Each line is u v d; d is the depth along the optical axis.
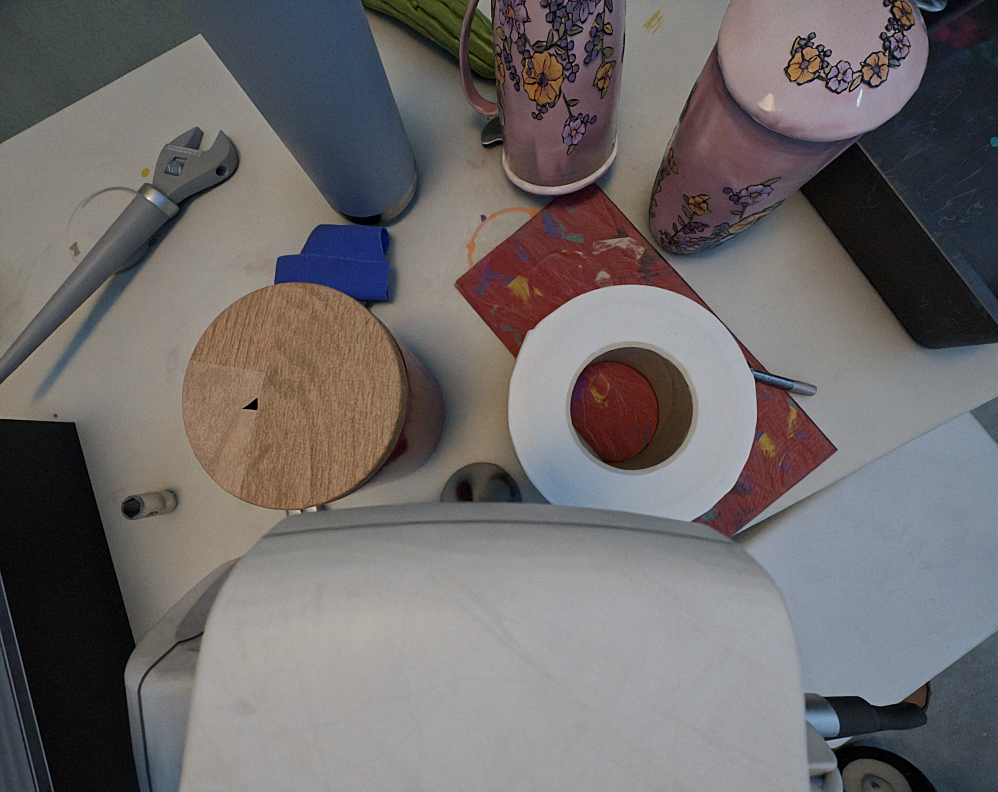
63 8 0.326
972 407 0.277
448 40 0.294
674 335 0.232
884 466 0.616
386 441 0.172
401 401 0.174
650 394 0.286
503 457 0.291
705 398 0.230
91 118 0.333
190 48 0.333
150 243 0.321
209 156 0.309
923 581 0.599
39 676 0.238
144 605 0.297
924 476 0.611
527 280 0.298
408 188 0.290
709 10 0.310
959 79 0.291
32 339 0.285
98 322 0.318
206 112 0.328
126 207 0.298
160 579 0.298
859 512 0.613
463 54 0.254
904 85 0.158
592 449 0.288
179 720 0.089
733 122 0.175
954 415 0.276
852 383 0.281
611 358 0.272
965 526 0.602
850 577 0.606
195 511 0.301
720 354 0.230
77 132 0.333
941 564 0.600
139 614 0.297
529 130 0.243
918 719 0.118
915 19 0.159
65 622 0.260
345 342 0.177
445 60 0.319
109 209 0.325
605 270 0.295
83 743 0.246
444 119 0.315
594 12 0.192
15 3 0.313
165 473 0.304
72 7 0.328
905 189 0.231
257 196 0.319
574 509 0.050
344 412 0.174
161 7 0.351
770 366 0.286
